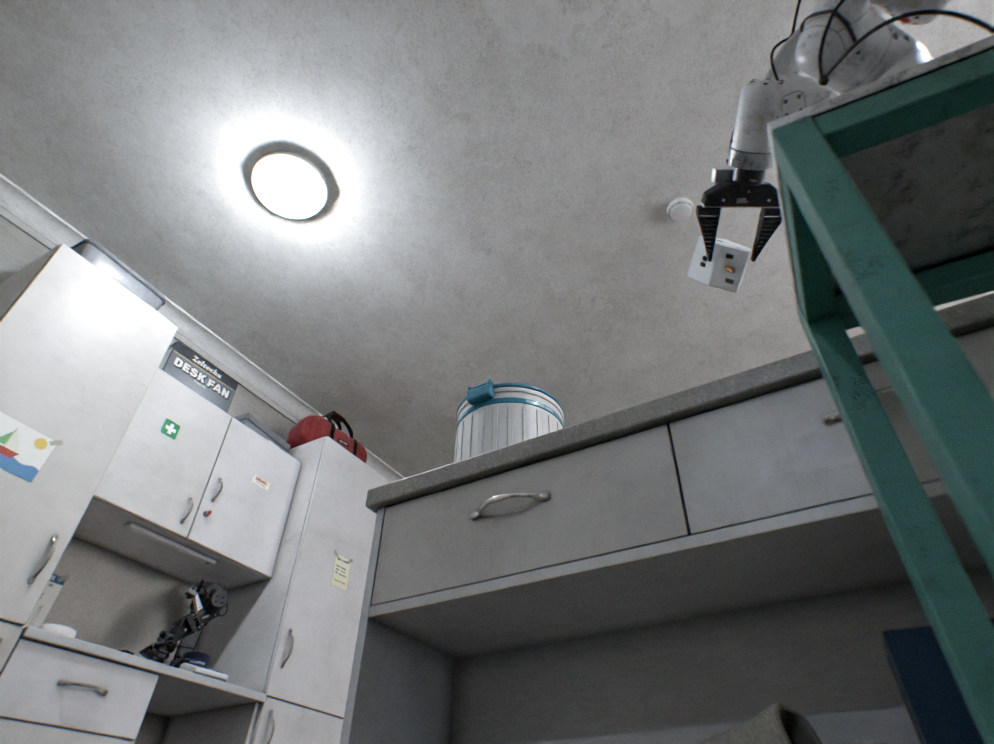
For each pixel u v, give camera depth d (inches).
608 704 40.89
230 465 108.91
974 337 32.07
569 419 152.51
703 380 140.76
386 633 42.78
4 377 76.89
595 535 36.60
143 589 103.41
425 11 82.87
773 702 36.32
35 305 82.95
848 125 23.39
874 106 23.38
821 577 35.99
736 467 34.57
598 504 37.74
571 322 127.14
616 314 125.30
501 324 127.77
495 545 39.86
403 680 42.74
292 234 110.93
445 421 153.61
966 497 14.35
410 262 115.60
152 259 115.52
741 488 33.71
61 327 84.99
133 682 78.50
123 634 98.48
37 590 72.69
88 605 95.45
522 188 103.41
